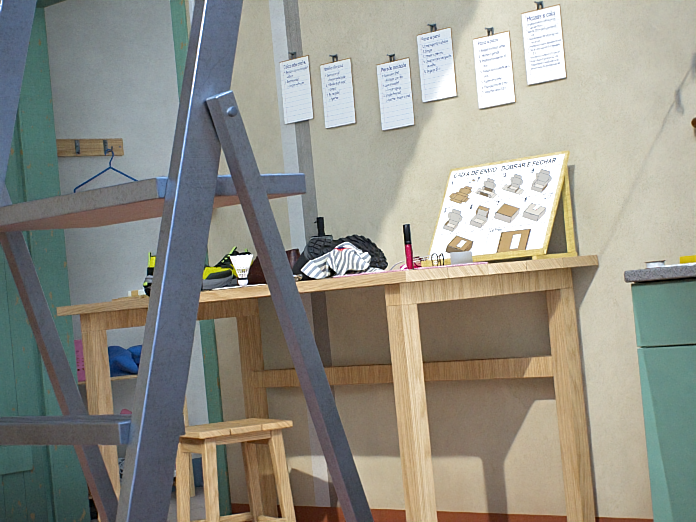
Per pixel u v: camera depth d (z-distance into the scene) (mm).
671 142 4459
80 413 2096
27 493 6514
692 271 4015
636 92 4531
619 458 4638
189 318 1677
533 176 4691
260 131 5635
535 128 4789
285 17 5517
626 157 4567
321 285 4342
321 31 5398
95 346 5155
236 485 5824
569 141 4704
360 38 5273
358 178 5313
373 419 5323
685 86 4418
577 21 4661
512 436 4912
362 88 5279
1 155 2022
